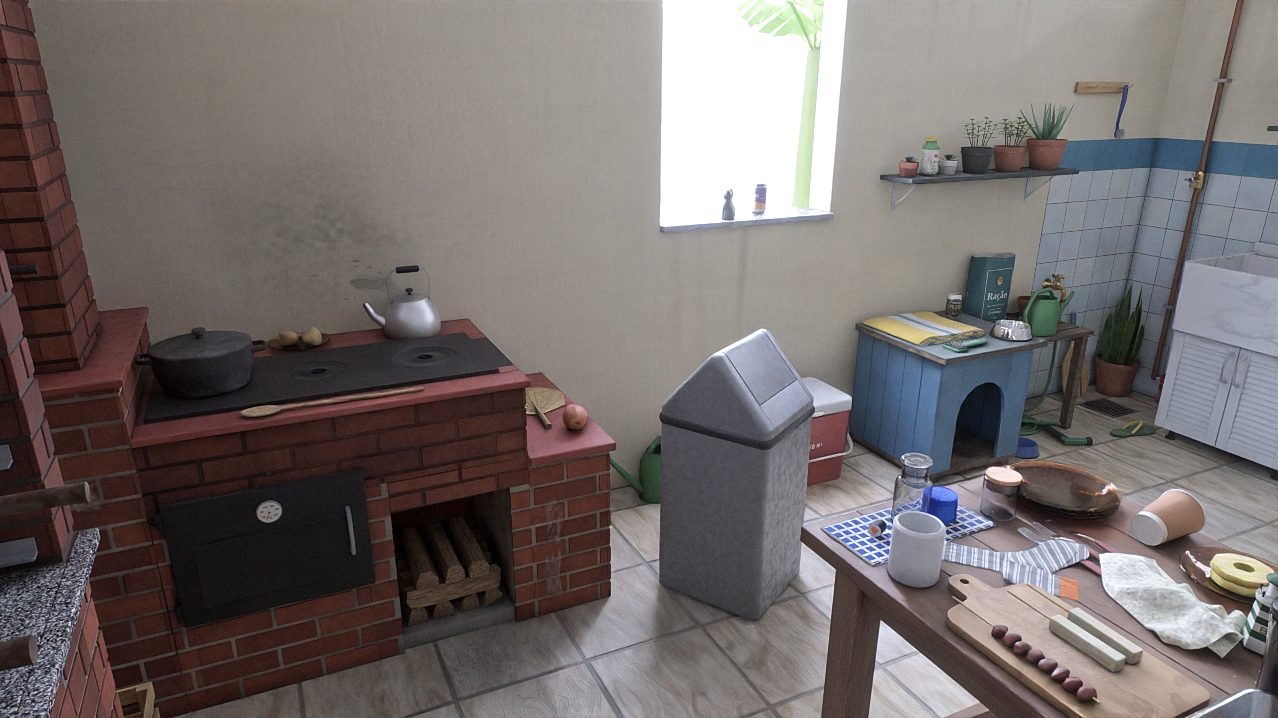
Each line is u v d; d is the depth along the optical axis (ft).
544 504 7.998
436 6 8.263
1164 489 11.074
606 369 10.405
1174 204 13.521
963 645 4.172
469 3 8.389
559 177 9.366
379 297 8.898
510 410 7.530
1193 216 13.192
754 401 7.650
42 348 6.065
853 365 12.227
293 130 8.045
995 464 11.772
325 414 6.741
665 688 7.397
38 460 3.853
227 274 8.180
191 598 6.720
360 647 7.603
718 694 7.328
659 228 10.121
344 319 8.808
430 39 8.332
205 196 7.890
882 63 10.809
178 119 7.605
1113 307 14.499
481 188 9.018
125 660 6.698
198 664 6.972
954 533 5.183
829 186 11.115
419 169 8.673
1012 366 11.135
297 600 7.124
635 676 7.544
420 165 8.665
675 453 8.226
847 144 10.961
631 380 10.617
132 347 6.740
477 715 7.070
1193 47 12.927
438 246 9.007
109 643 6.600
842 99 10.709
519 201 9.249
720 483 8.010
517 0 8.582
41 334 6.043
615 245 9.932
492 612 8.182
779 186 21.592
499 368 7.754
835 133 10.853
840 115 10.771
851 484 11.162
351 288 8.742
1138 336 14.025
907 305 12.332
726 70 19.913
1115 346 14.213
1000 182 12.392
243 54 7.671
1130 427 12.943
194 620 6.786
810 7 16.601
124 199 7.612
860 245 11.585
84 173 7.419
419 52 8.325
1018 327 11.351
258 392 7.022
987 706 4.308
